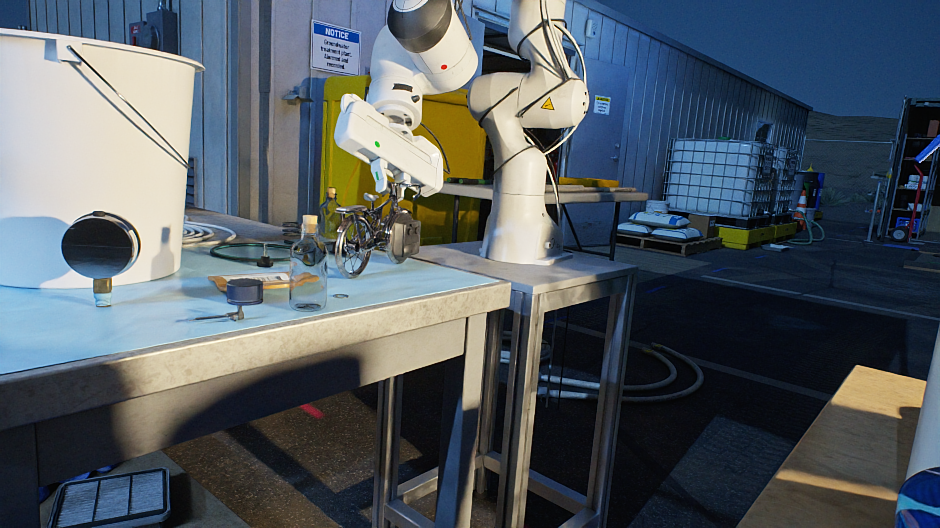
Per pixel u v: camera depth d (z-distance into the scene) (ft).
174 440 1.765
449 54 3.012
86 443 1.581
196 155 12.885
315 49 12.599
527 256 4.057
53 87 1.983
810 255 24.270
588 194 8.876
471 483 2.949
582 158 20.974
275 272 2.607
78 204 2.103
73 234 1.888
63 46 1.933
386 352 2.371
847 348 11.206
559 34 3.954
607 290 4.048
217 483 5.389
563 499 4.795
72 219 2.106
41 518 3.882
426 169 3.158
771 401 8.307
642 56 23.875
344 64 13.210
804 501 1.112
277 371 1.997
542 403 7.671
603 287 3.999
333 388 2.195
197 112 12.684
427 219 11.223
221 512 4.079
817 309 14.356
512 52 27.858
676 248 23.025
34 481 1.489
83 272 1.917
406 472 5.802
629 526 5.197
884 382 1.810
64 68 1.982
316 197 13.300
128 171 2.182
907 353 11.165
